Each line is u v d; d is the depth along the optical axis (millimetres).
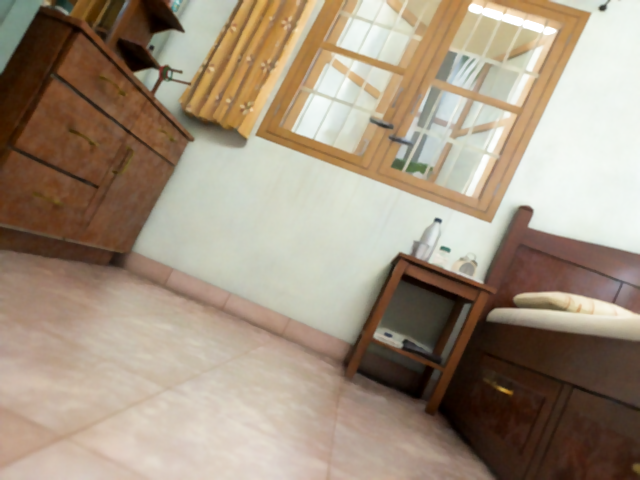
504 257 2080
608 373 909
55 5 1634
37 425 538
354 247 2215
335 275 2203
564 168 2190
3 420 521
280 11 2352
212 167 2332
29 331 840
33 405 580
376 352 2135
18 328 833
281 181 2292
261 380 1178
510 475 1120
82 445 534
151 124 1842
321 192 2268
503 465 1176
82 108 1458
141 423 651
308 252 2229
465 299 1985
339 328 2165
